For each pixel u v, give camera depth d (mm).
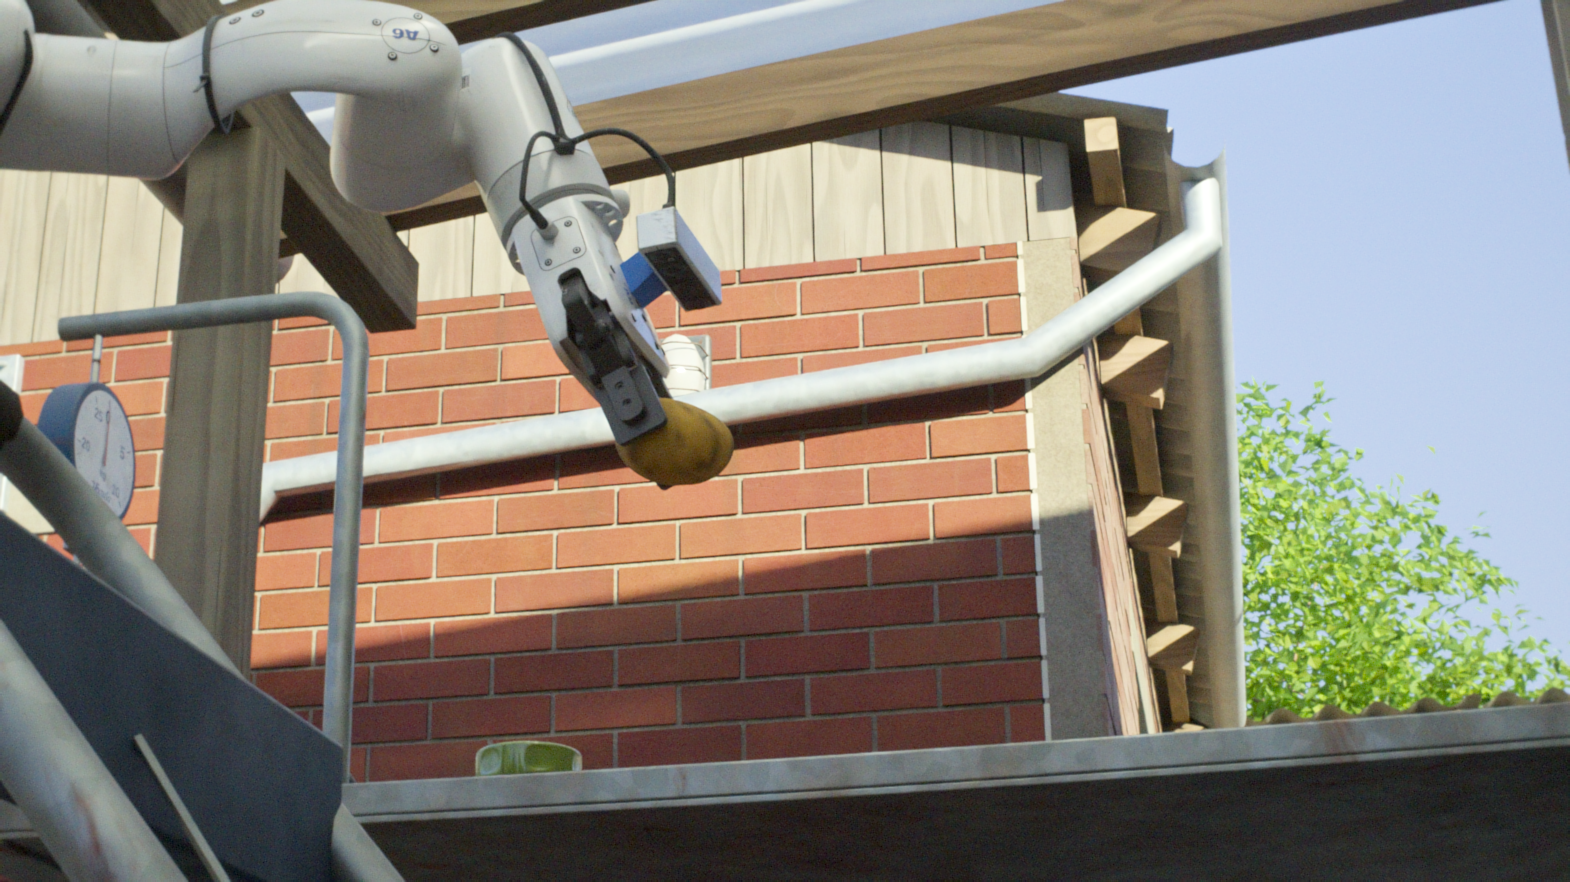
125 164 1416
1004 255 4729
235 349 3010
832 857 1288
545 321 1378
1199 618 7803
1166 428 6275
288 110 3269
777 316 4778
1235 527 6586
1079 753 1139
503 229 1442
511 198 1435
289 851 770
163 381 4997
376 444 4747
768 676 4507
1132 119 4646
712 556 4618
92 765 545
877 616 4505
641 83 3662
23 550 611
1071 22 3549
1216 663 7838
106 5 2841
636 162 3609
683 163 3631
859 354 4707
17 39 1332
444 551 4724
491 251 4954
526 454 4691
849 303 4755
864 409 4670
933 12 3597
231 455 2955
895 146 4863
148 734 675
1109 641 4714
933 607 4495
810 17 3605
